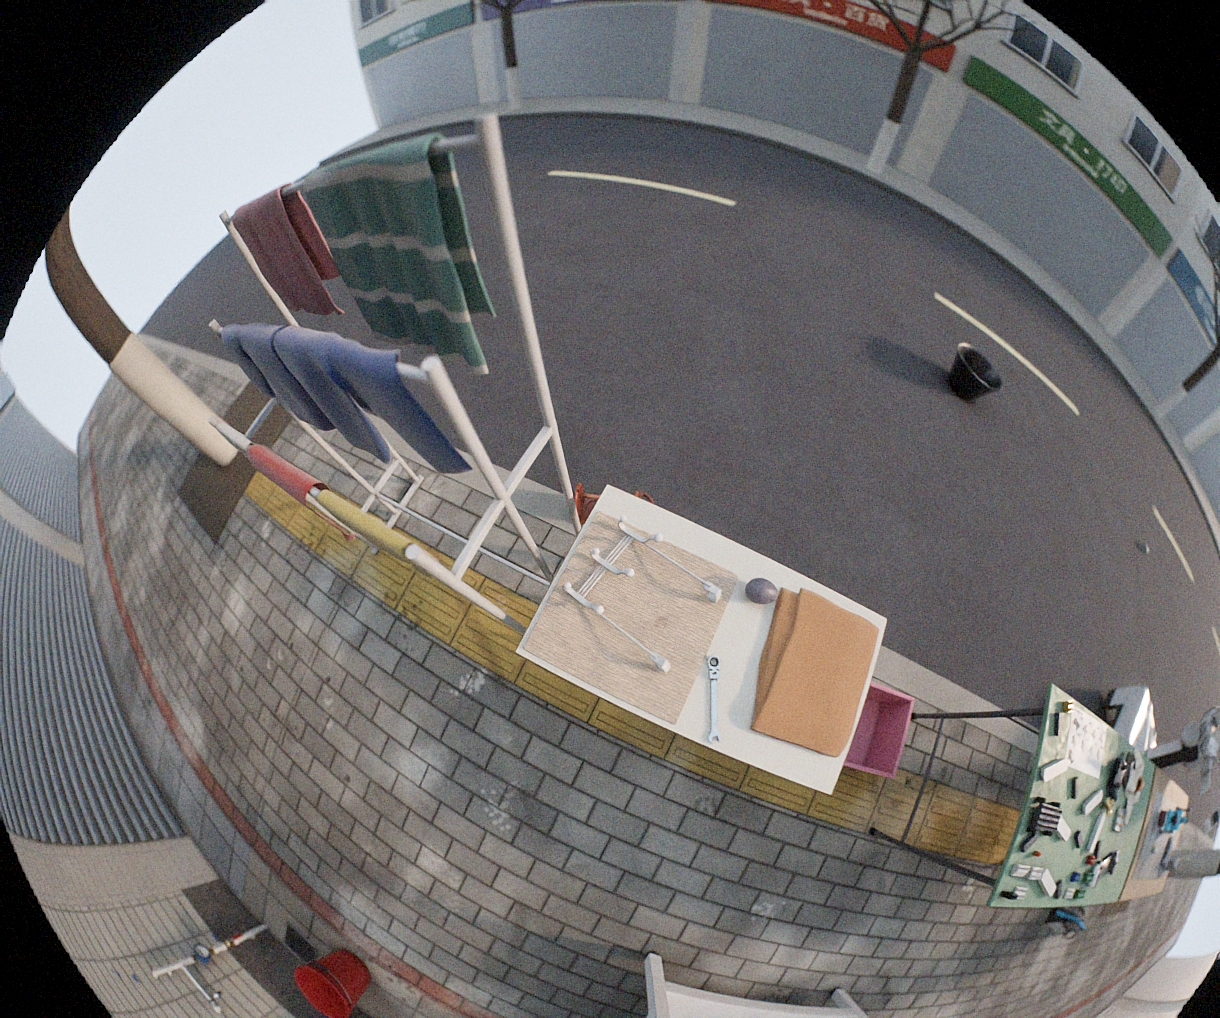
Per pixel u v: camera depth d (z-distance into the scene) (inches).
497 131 8.32
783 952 42.17
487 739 50.67
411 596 55.79
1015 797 48.93
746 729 31.79
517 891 44.15
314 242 15.75
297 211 12.69
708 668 33.17
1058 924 34.81
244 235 12.85
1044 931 37.32
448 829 46.14
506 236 13.10
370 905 40.53
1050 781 23.55
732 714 32.12
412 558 18.83
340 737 48.46
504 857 45.60
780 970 41.10
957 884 44.42
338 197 10.99
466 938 40.87
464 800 47.65
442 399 15.80
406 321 20.59
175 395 38.96
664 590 34.79
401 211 12.14
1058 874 20.08
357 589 55.63
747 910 44.55
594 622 33.69
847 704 32.02
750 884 45.86
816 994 39.11
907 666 55.95
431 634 54.41
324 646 52.32
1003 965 36.14
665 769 50.65
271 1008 18.32
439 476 61.79
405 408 17.11
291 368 17.51
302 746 47.19
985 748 51.98
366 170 9.49
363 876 42.03
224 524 57.15
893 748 46.11
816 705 31.78
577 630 33.43
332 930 37.54
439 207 12.68
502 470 62.39
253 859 38.85
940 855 46.41
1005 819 47.81
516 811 47.79
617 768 50.38
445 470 22.77
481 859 45.25
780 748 31.38
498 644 54.49
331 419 21.96
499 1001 37.46
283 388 21.42
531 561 58.19
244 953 24.54
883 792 50.18
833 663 32.90
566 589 32.28
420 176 9.77
